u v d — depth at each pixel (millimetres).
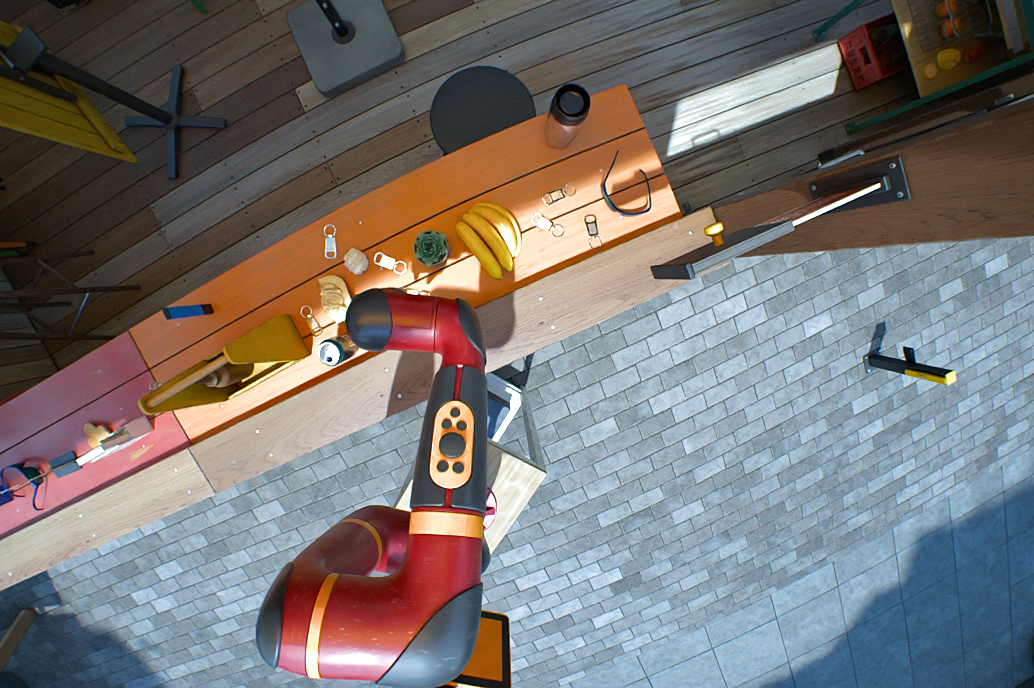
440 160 930
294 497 2067
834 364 2091
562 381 2024
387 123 1769
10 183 1693
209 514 2063
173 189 1761
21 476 1010
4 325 1684
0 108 923
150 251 1802
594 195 962
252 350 764
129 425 940
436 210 951
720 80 1799
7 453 995
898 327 2075
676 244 942
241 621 2199
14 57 1032
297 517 2089
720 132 1844
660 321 1998
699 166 1871
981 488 2319
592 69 1769
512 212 960
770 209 730
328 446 2025
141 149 1719
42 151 1679
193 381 706
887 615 2462
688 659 2409
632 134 940
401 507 1090
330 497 2075
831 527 2286
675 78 1790
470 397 498
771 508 2229
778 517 2247
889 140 1487
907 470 2249
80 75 1196
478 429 487
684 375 2052
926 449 2234
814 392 2113
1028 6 1034
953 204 404
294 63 1692
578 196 961
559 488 2125
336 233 947
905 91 1840
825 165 940
